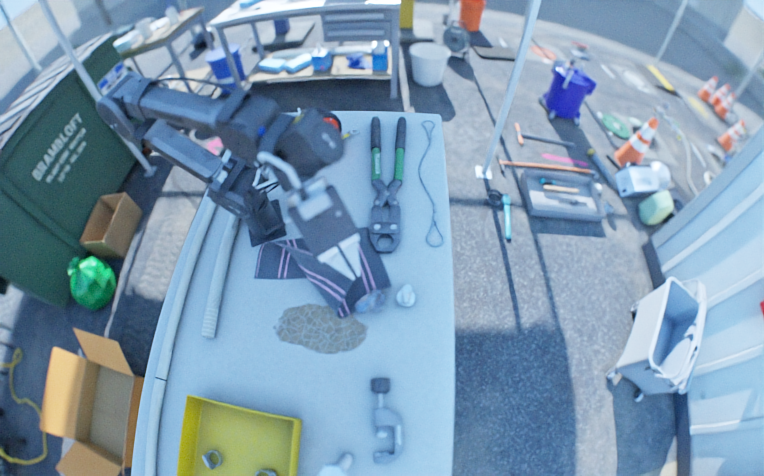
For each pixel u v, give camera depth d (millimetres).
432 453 405
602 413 1047
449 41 2468
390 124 777
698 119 2396
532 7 865
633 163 1629
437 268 567
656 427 960
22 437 804
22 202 882
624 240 1506
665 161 1899
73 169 1245
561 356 1204
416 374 471
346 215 427
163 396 436
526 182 1635
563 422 1052
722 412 680
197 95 347
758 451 406
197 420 414
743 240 729
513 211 1609
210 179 468
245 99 361
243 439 409
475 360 1222
